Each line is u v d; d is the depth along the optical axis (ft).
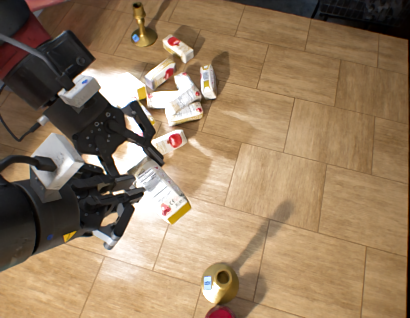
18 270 2.510
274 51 3.605
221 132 3.116
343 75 3.463
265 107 3.258
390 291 2.485
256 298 2.452
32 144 3.021
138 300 2.431
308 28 3.779
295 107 3.263
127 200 1.344
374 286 2.501
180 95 2.941
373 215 2.763
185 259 2.572
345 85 3.402
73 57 1.342
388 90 3.383
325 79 3.434
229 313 2.206
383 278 2.529
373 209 2.787
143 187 1.471
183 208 1.500
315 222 2.727
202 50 3.595
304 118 3.204
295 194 2.838
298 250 2.619
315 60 3.554
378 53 3.621
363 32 3.769
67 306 2.402
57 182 0.903
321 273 2.541
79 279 2.491
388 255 2.611
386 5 4.952
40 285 2.464
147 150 1.589
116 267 2.536
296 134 3.118
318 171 2.943
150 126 1.591
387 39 3.726
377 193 2.855
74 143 1.428
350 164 2.981
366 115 3.232
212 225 2.699
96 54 3.541
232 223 2.710
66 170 0.890
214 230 2.680
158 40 3.652
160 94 3.098
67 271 2.516
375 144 3.082
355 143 3.083
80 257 2.566
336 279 2.522
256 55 3.574
